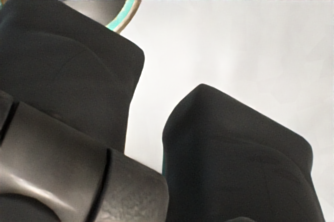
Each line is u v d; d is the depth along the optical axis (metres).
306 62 0.257
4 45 0.085
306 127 0.264
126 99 0.091
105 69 0.089
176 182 0.094
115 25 0.224
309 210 0.083
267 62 0.252
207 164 0.091
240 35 0.246
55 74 0.076
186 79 0.245
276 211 0.080
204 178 0.089
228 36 0.245
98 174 0.060
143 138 0.247
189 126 0.103
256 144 0.097
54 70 0.077
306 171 0.104
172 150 0.103
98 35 0.101
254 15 0.246
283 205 0.081
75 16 0.102
